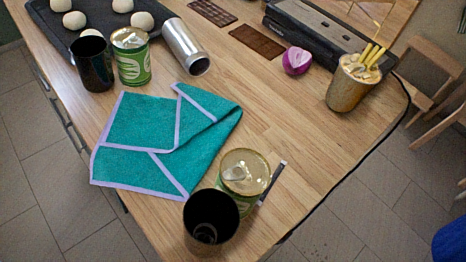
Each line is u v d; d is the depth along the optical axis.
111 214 1.329
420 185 1.570
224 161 0.392
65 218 1.294
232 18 0.802
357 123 0.603
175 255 0.409
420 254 1.310
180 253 0.412
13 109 1.659
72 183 1.406
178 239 0.424
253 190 0.368
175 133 0.533
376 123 0.608
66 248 1.212
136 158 0.501
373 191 1.524
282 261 1.262
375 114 0.625
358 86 0.527
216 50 0.715
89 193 1.383
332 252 1.301
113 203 1.364
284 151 0.541
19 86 1.780
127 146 0.513
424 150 1.740
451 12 1.570
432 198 1.522
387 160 1.664
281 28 0.747
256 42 0.738
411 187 1.557
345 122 0.601
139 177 0.479
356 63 0.524
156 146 0.516
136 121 0.550
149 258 1.224
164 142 0.523
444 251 1.198
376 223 1.406
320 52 0.667
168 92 0.610
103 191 1.397
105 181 0.476
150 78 0.624
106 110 0.565
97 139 0.521
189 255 0.411
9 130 1.563
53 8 0.753
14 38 1.896
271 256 1.273
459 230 1.151
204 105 0.576
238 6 0.861
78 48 0.541
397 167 1.640
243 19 0.817
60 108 1.694
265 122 0.581
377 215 1.434
